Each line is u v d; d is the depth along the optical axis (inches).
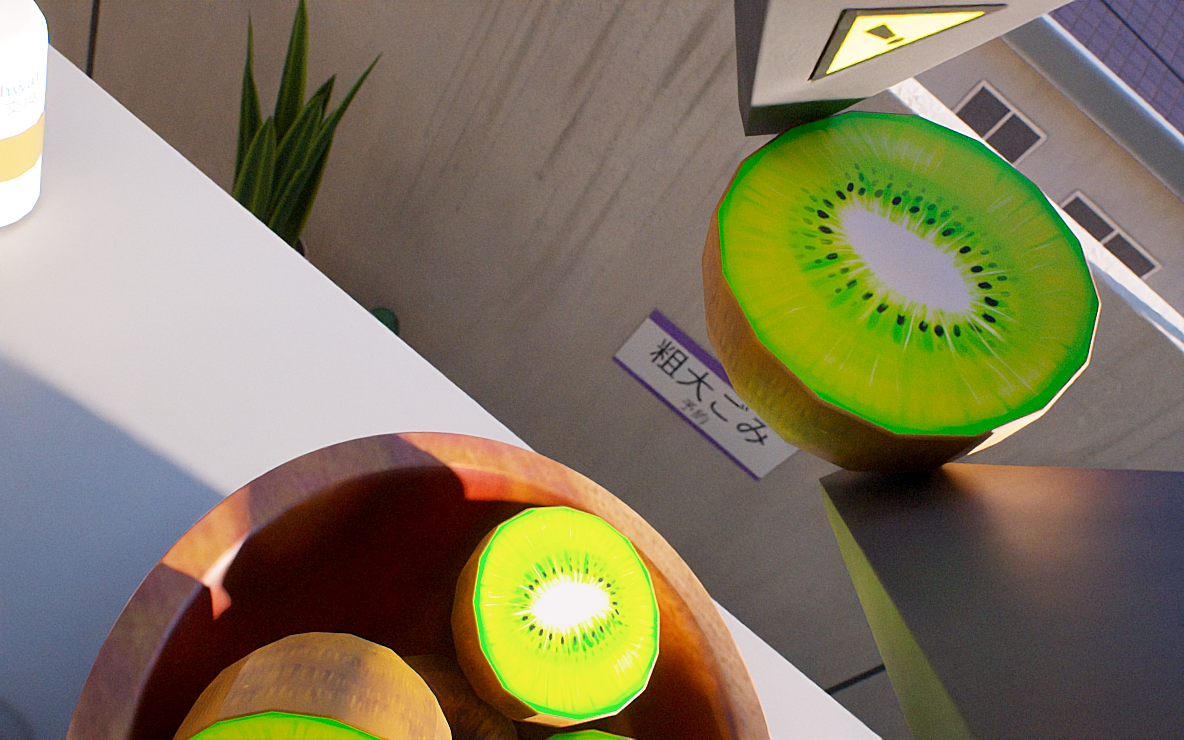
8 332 9.55
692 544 47.51
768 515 43.89
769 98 4.10
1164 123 28.53
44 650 7.92
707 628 9.24
